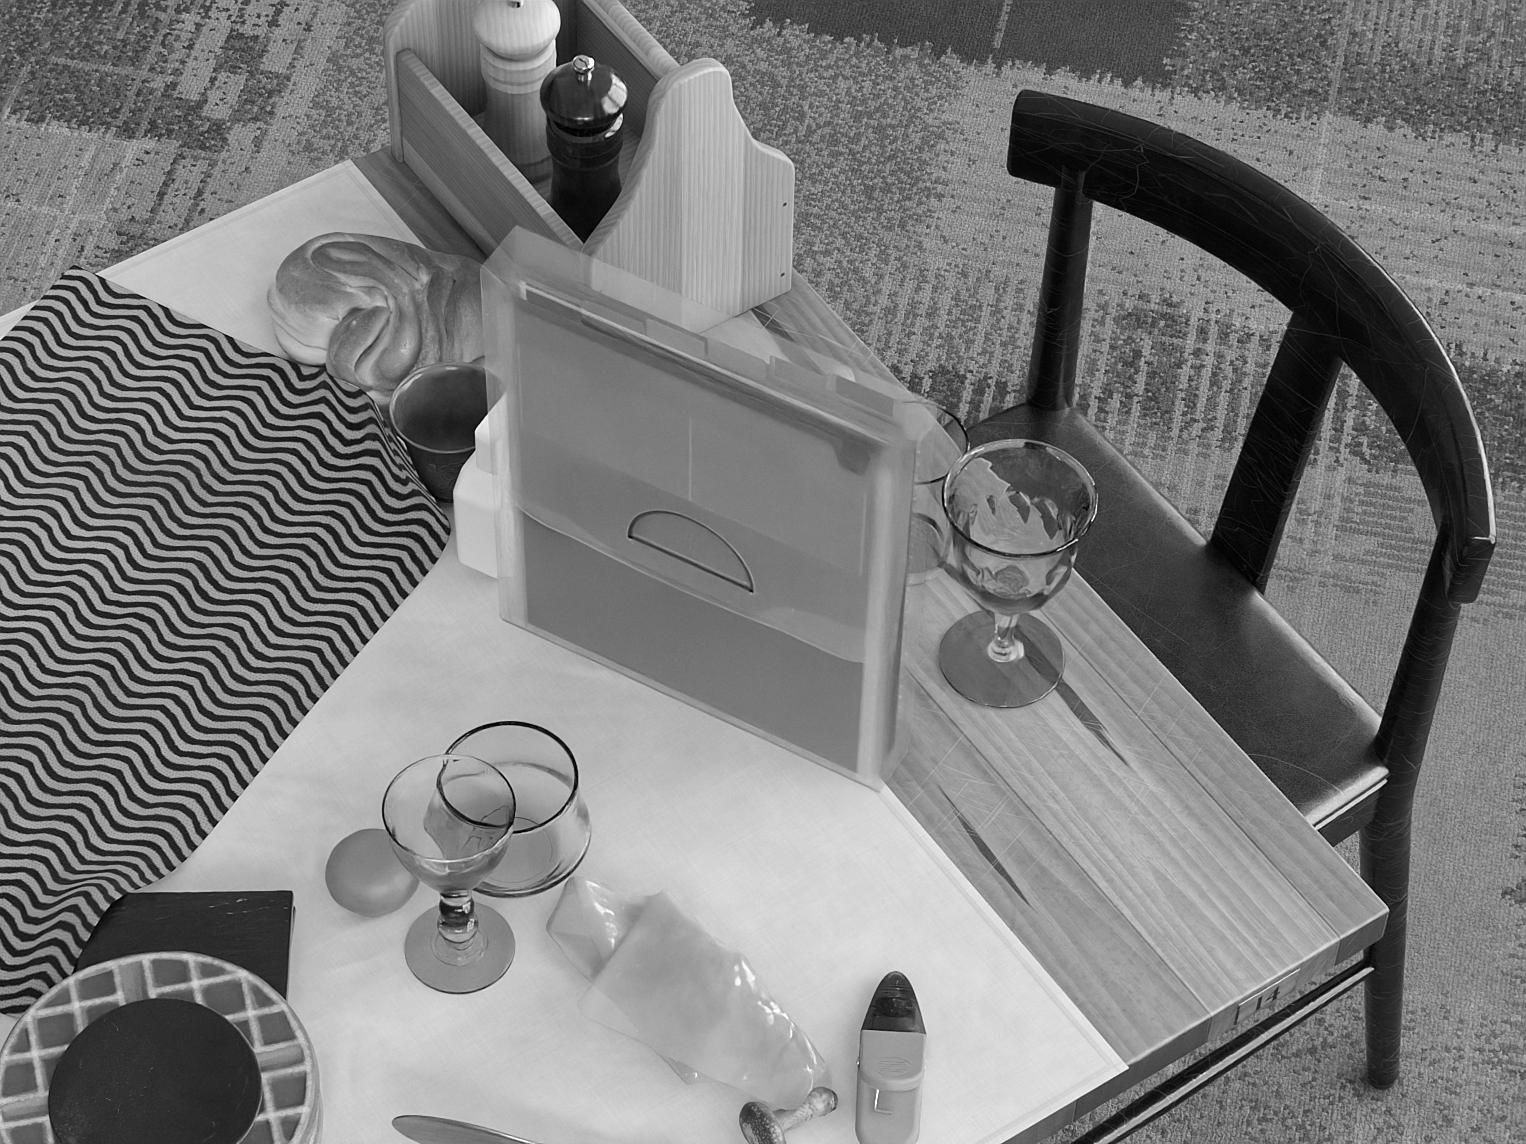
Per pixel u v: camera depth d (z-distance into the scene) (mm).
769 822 2310
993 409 3498
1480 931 3156
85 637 2387
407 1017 2222
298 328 2507
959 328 3558
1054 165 2712
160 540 2435
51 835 2295
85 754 2332
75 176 3664
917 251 3618
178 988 2156
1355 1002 3112
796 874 2287
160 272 2579
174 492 2460
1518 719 3290
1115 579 2783
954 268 3605
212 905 2236
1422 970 3132
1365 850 2781
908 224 3639
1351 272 2595
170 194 3651
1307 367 2669
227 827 2302
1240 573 2799
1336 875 2293
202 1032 2136
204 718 2350
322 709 2357
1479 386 3524
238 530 2441
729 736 2349
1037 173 2722
